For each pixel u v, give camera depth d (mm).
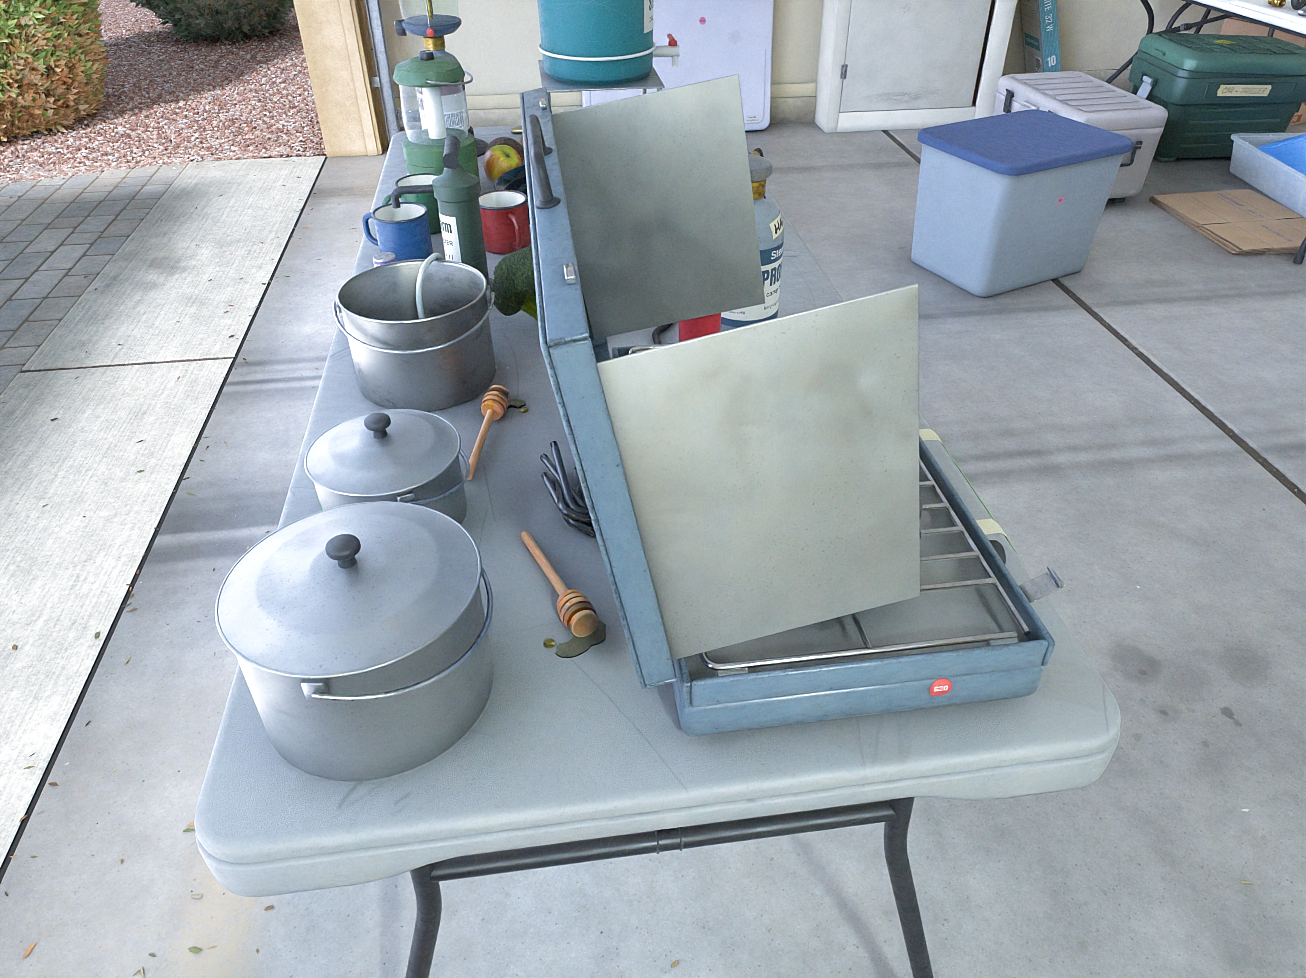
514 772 732
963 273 3127
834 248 3446
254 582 705
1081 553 2072
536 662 824
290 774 730
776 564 657
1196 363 2758
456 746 752
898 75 4492
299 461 1071
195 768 1616
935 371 2719
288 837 687
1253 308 3050
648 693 796
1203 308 3050
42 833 1516
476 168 1741
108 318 2988
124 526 2146
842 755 745
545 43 1838
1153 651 1837
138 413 2534
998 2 4360
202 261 3349
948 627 781
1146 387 2647
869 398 587
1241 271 3284
